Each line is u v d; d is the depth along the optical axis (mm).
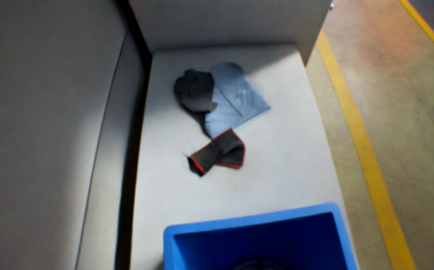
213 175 593
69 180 411
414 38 1154
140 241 515
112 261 535
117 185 612
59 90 397
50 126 370
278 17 720
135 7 640
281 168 600
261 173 594
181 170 600
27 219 311
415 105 936
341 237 320
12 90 301
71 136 427
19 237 297
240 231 515
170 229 329
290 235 508
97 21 538
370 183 773
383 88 980
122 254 592
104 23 574
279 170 598
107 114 584
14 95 304
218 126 652
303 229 487
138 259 496
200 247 498
